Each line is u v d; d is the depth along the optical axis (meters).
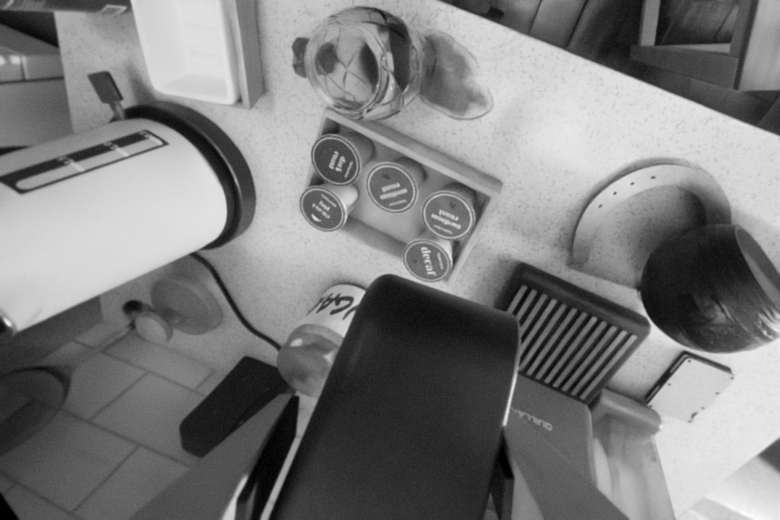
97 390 0.517
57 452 0.451
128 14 0.374
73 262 0.284
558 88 0.322
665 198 0.341
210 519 0.055
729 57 0.480
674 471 0.478
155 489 0.453
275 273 0.477
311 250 0.450
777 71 0.440
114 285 0.333
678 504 0.501
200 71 0.357
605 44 1.111
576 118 0.329
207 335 0.557
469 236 0.366
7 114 0.413
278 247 0.458
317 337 0.374
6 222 0.257
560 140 0.339
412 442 0.073
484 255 0.404
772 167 0.313
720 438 0.441
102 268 0.303
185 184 0.361
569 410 0.408
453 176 0.341
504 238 0.391
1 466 0.419
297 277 0.472
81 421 0.484
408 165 0.345
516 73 0.324
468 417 0.077
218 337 0.554
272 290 0.491
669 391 0.413
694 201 0.337
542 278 0.371
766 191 0.322
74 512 0.414
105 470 0.452
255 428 0.078
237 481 0.062
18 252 0.258
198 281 0.511
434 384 0.078
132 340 0.586
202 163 0.381
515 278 0.374
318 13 0.336
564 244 0.380
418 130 0.362
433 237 0.364
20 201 0.268
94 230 0.296
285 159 0.405
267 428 0.078
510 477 0.072
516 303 0.380
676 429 0.449
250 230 0.456
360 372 0.076
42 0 0.296
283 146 0.399
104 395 0.515
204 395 0.554
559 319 0.381
